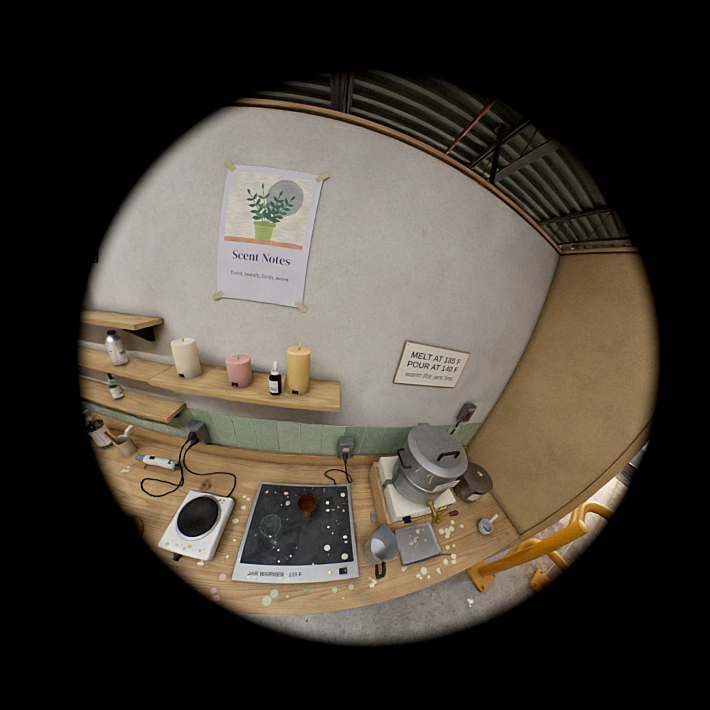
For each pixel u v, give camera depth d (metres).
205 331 0.454
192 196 0.285
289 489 0.626
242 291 0.433
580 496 0.370
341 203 0.391
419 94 0.694
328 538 0.481
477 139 0.954
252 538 0.403
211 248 0.363
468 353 0.687
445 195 0.417
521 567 0.763
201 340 0.462
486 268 0.546
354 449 0.816
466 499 0.710
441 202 0.426
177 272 0.359
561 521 1.088
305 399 0.479
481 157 1.119
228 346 0.492
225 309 0.444
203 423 0.583
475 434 1.011
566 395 0.539
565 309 0.569
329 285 0.484
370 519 0.599
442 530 0.575
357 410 0.708
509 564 0.620
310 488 0.659
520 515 0.573
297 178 0.336
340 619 0.506
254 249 0.394
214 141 0.232
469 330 0.647
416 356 0.639
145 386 0.465
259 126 0.245
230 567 0.304
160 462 0.461
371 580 0.378
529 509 0.546
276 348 0.531
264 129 0.253
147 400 0.454
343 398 0.668
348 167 0.348
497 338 0.698
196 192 0.283
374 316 0.551
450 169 0.380
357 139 0.312
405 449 0.590
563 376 0.564
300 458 0.756
